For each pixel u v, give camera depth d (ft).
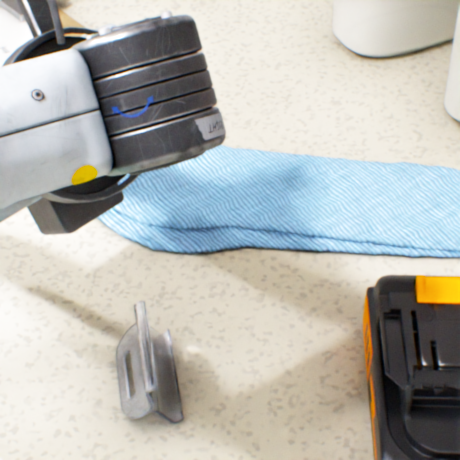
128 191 2.258
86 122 1.364
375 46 2.577
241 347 1.998
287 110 2.477
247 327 2.031
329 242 2.170
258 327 2.031
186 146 1.376
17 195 1.351
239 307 2.065
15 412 1.897
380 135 2.416
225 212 2.215
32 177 1.342
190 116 1.380
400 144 2.395
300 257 2.157
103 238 2.193
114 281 2.111
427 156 2.368
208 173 2.297
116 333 2.021
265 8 2.762
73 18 2.730
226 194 2.252
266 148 2.385
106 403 1.910
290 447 1.848
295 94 2.518
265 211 2.217
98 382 1.942
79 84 1.362
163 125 1.368
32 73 1.345
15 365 1.969
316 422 1.883
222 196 2.248
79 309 2.062
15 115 1.313
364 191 2.259
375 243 2.168
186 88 1.379
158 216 2.206
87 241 2.187
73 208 1.742
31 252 2.165
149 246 2.169
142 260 2.150
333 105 2.490
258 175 2.292
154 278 2.117
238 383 1.941
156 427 1.875
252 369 1.963
